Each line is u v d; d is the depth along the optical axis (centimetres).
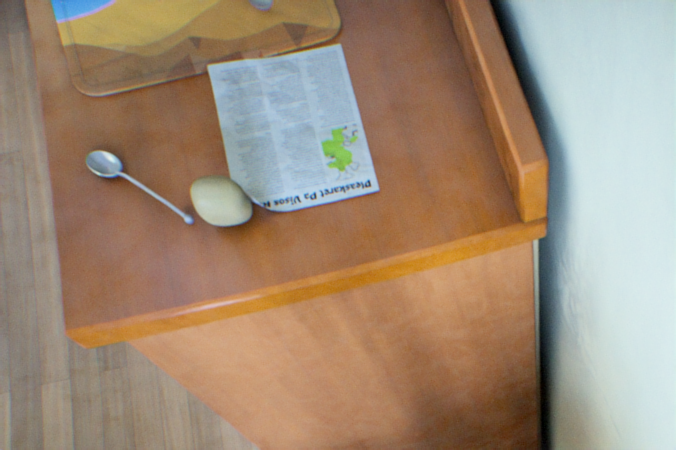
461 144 69.4
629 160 44.8
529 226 65.5
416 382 91.0
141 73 74.2
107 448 156.3
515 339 88.0
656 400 52.9
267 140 70.6
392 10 76.8
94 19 77.2
